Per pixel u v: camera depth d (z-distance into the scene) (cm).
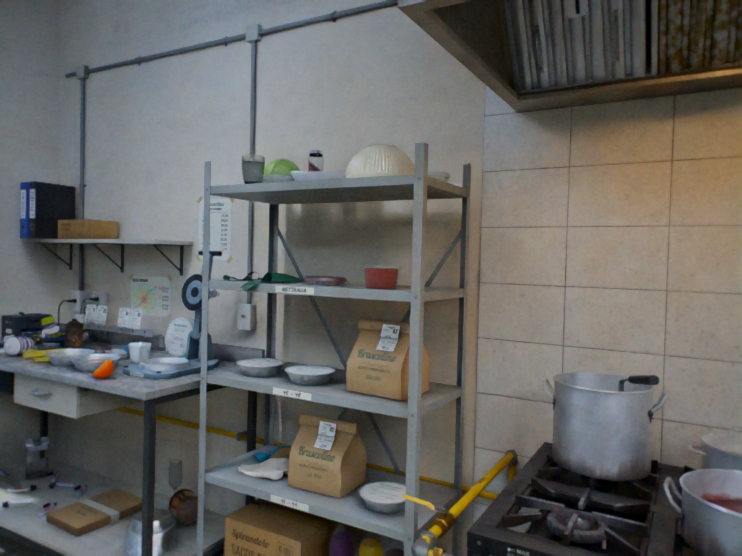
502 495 146.6
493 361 203.4
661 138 176.3
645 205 178.6
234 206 265.9
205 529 244.1
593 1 163.7
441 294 181.8
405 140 221.1
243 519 212.7
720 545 109.8
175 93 284.9
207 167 209.6
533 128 195.7
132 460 303.5
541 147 194.4
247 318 256.5
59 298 335.0
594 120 185.9
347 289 179.9
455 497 198.8
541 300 194.8
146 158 296.1
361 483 205.2
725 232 168.1
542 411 195.0
